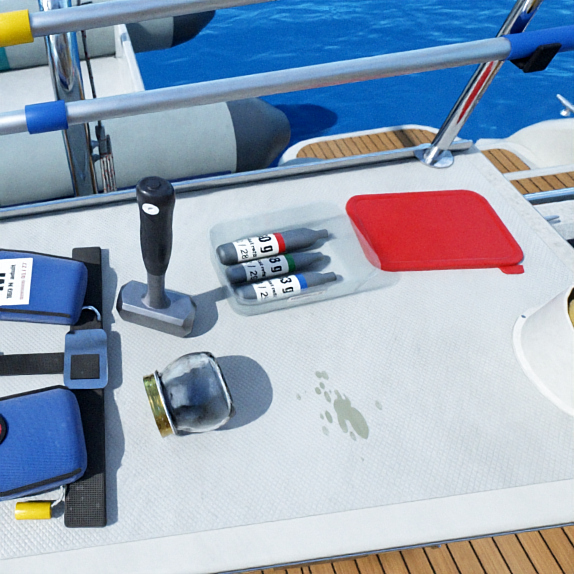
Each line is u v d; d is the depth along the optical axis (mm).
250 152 1788
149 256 516
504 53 578
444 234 676
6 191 1779
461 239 668
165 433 514
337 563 1127
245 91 580
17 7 2508
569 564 1083
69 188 1790
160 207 445
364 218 708
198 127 1766
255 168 1847
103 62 2617
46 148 1771
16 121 581
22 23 485
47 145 1774
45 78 2574
